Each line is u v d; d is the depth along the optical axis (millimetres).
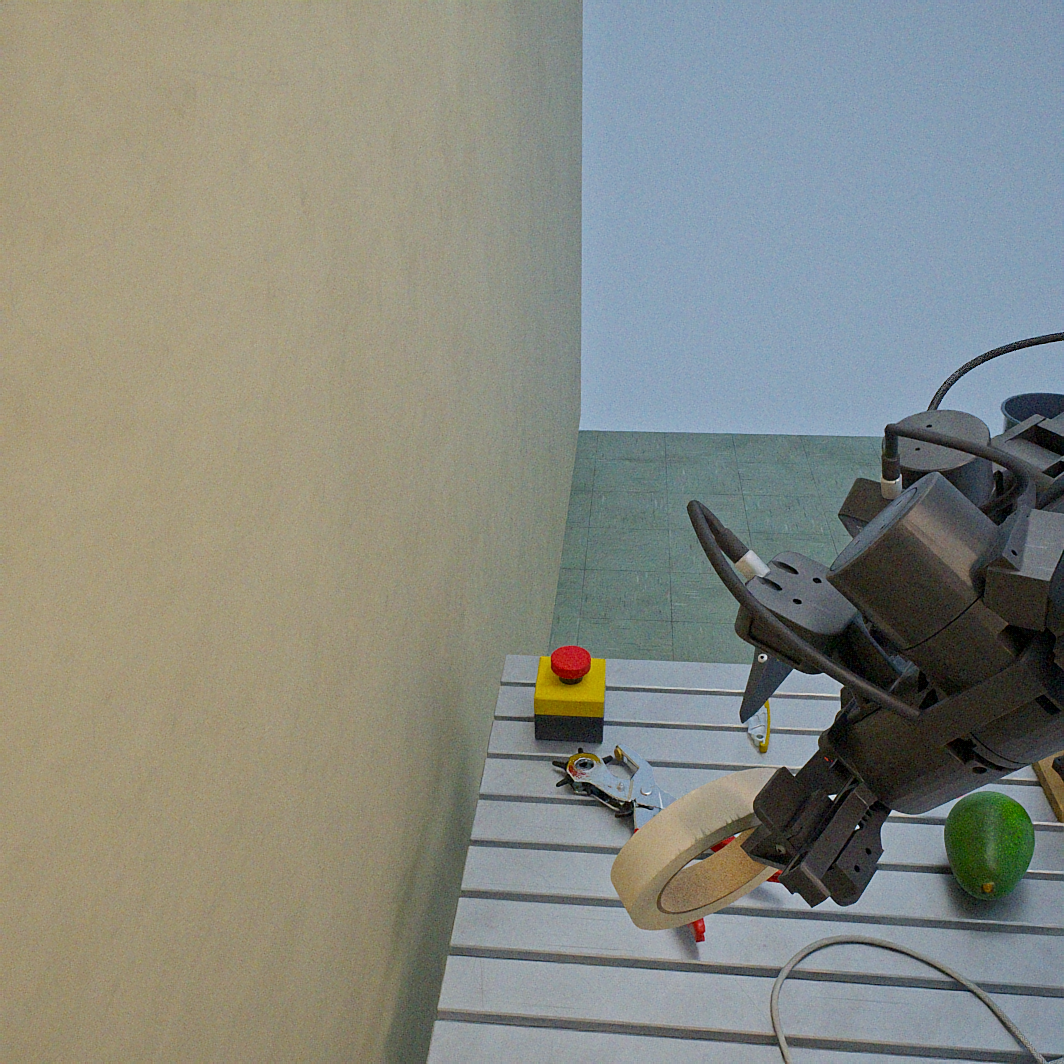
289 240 533
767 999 755
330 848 643
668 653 2403
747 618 461
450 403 1020
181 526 415
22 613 307
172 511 406
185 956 431
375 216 706
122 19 355
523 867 869
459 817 1158
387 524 769
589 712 985
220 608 457
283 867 554
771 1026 737
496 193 1303
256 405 493
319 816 618
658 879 512
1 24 288
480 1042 730
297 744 572
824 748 460
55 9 315
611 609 2568
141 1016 393
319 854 620
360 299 674
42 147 310
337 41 606
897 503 423
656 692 1080
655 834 512
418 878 931
